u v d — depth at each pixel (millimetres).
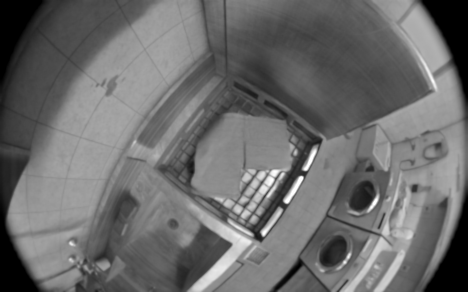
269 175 551
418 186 426
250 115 597
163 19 231
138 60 269
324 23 166
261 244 406
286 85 434
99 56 160
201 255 722
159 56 322
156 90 412
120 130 359
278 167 525
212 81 629
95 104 223
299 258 1191
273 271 1164
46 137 106
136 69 283
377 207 652
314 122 496
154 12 192
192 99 610
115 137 351
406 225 397
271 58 367
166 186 537
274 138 558
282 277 1138
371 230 581
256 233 490
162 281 458
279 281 1125
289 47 290
